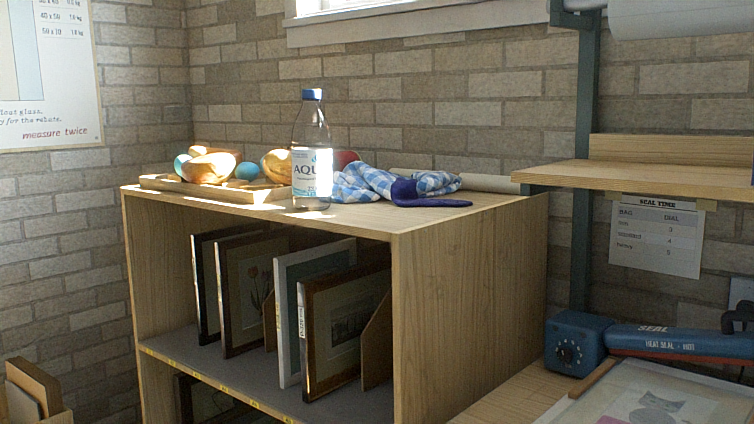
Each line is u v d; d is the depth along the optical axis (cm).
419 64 177.3
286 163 153.6
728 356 118.2
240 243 171.7
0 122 203.5
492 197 148.3
